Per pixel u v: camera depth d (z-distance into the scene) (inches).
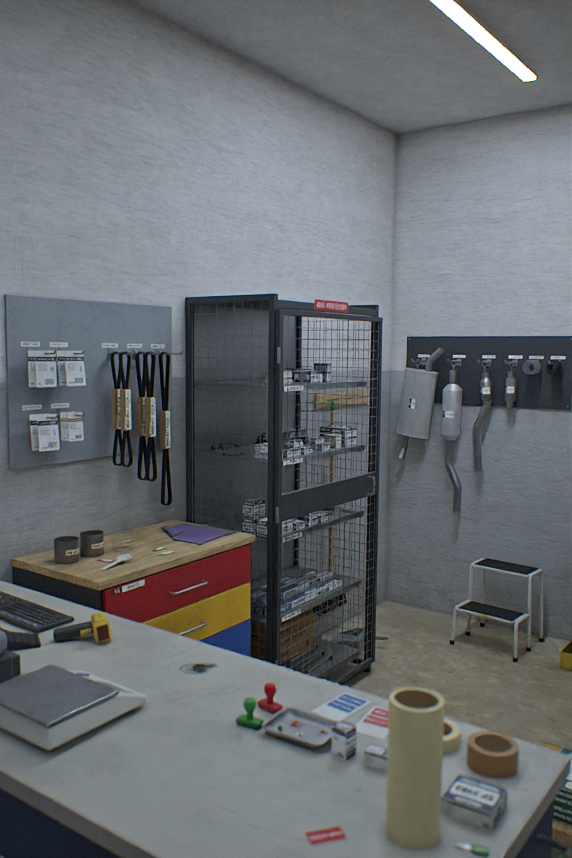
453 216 193.95
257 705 72.98
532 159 181.37
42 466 118.31
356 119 184.74
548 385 182.80
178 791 58.64
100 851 56.03
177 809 56.34
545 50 144.61
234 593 127.29
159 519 139.78
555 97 171.10
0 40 107.66
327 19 132.04
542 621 183.65
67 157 118.11
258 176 156.04
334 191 179.12
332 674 164.56
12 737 66.53
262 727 67.21
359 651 165.81
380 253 198.62
